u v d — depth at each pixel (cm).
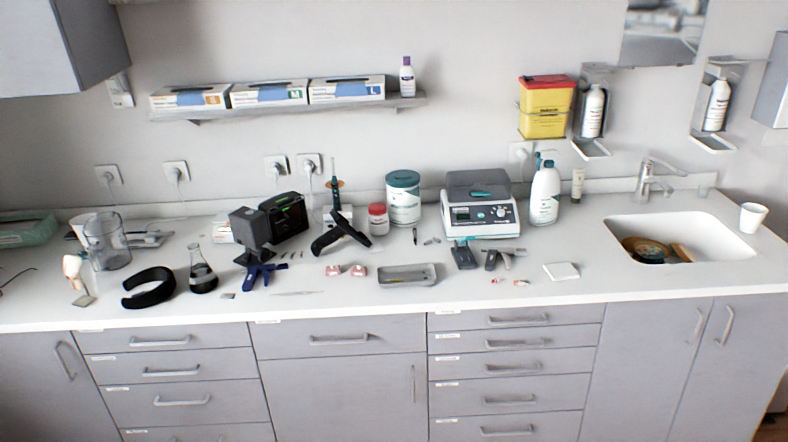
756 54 165.6
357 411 161.8
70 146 176.9
